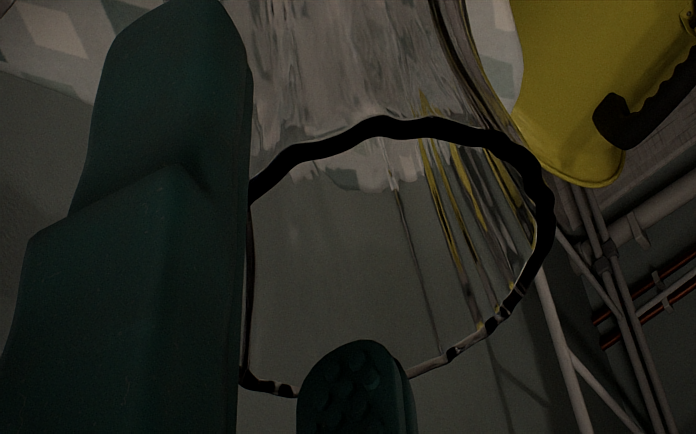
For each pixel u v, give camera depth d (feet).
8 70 1.290
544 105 4.385
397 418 0.483
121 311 0.275
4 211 2.161
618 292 6.254
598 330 6.221
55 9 1.246
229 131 0.369
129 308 0.274
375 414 0.489
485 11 1.439
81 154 2.497
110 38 1.297
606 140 4.595
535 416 4.534
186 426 0.259
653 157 6.430
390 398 0.492
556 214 6.477
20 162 2.279
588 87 4.323
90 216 0.313
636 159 6.480
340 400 0.505
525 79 4.360
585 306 6.204
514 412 4.327
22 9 1.232
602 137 4.551
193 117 0.354
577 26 4.202
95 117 0.380
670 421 5.469
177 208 0.302
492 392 4.208
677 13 4.139
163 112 0.360
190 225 0.305
